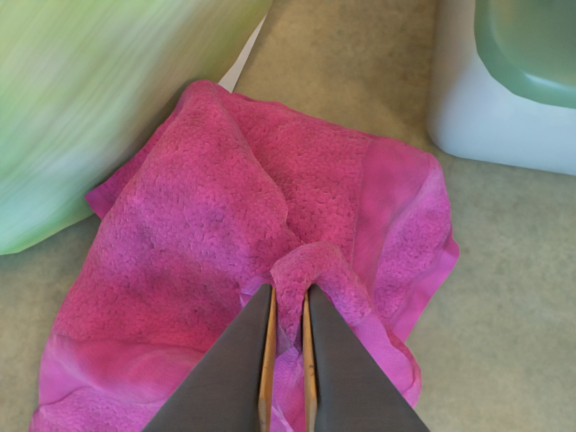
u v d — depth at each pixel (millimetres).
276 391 114
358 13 217
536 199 199
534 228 196
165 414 66
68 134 159
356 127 205
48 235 189
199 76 189
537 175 201
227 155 145
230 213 137
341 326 95
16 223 173
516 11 113
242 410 68
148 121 178
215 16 183
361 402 69
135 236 148
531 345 185
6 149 150
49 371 159
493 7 114
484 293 190
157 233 145
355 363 80
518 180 200
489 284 190
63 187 172
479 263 192
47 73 147
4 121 144
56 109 154
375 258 150
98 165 173
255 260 133
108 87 161
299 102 207
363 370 78
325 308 105
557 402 181
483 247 194
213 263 139
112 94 162
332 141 157
